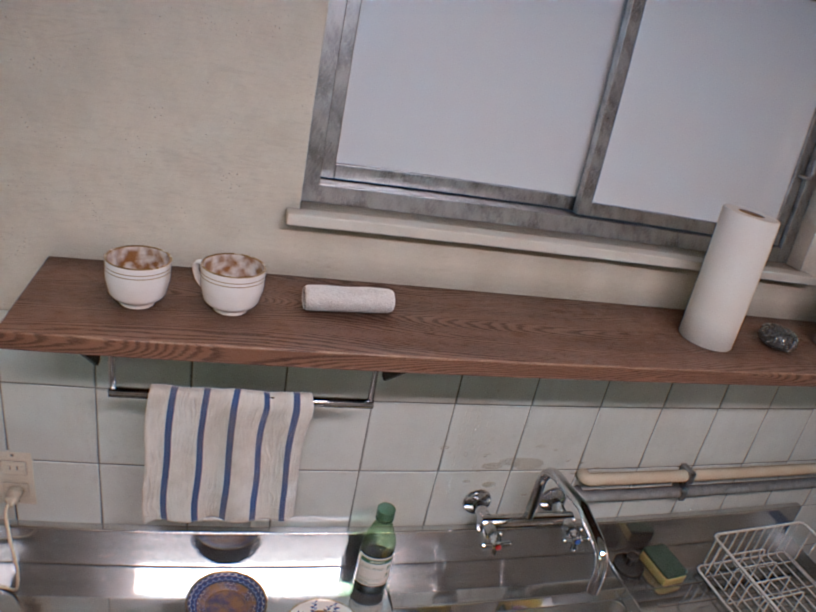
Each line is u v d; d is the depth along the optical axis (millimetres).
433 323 910
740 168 1139
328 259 982
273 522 1175
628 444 1291
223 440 914
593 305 1098
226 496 949
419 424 1149
